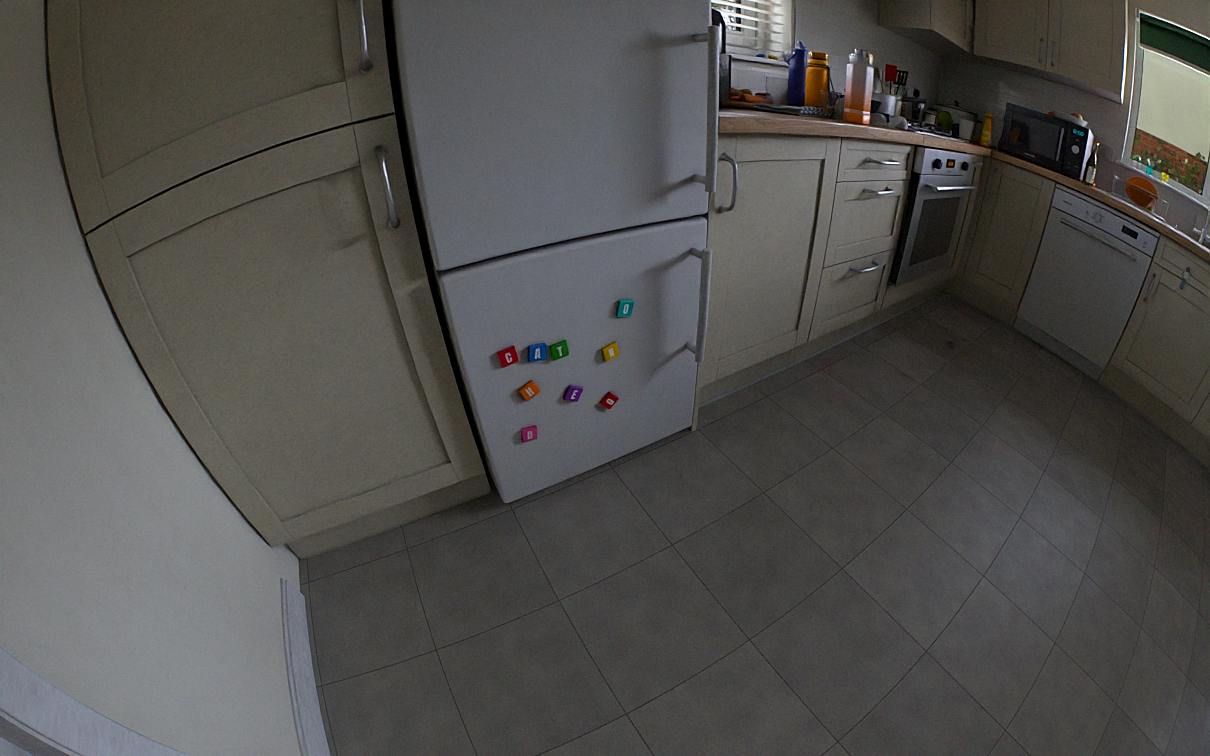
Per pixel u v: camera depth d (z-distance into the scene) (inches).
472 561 39.57
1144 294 40.85
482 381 34.68
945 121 68.03
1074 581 28.41
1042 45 44.67
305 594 34.70
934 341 68.64
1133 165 44.20
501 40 22.02
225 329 23.12
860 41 61.71
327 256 25.10
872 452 48.69
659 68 27.76
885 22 59.35
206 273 20.72
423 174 24.48
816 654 30.25
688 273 39.53
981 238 71.22
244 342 24.34
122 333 18.25
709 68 27.42
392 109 22.25
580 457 45.09
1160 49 23.95
